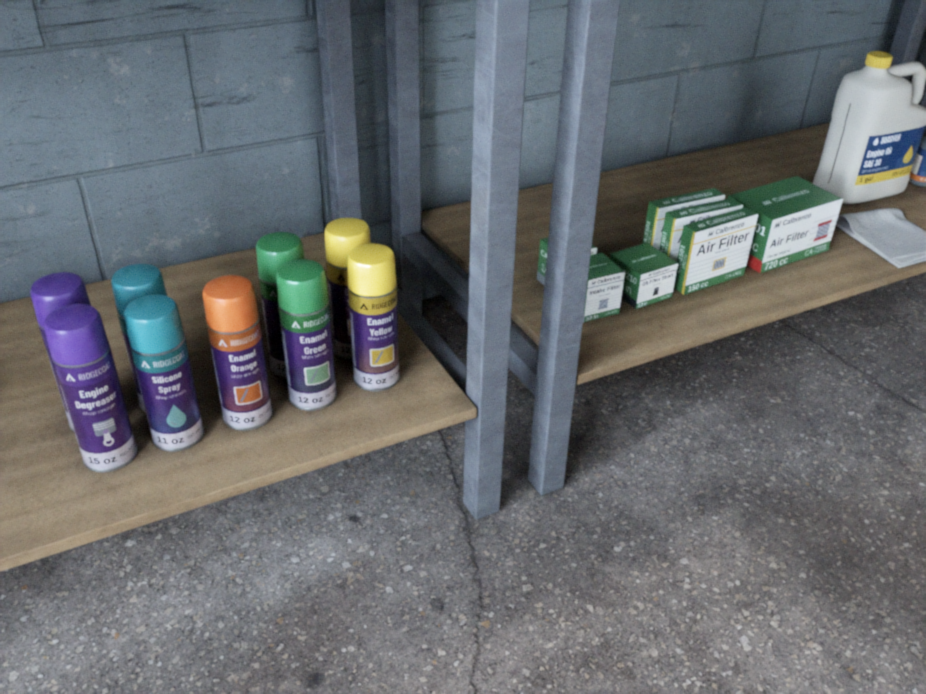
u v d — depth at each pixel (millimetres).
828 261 1629
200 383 1304
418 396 1290
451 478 1480
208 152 1524
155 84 1424
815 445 1565
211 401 1271
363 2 1511
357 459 1512
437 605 1272
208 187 1557
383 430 1228
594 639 1232
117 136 1440
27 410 1247
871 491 1476
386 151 1684
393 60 1527
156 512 1101
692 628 1250
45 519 1084
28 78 1335
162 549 1345
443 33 1610
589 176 1136
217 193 1571
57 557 1329
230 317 1117
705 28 1883
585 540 1377
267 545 1356
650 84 1894
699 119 2013
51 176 1425
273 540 1364
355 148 1569
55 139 1398
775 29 1976
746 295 1529
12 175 1397
